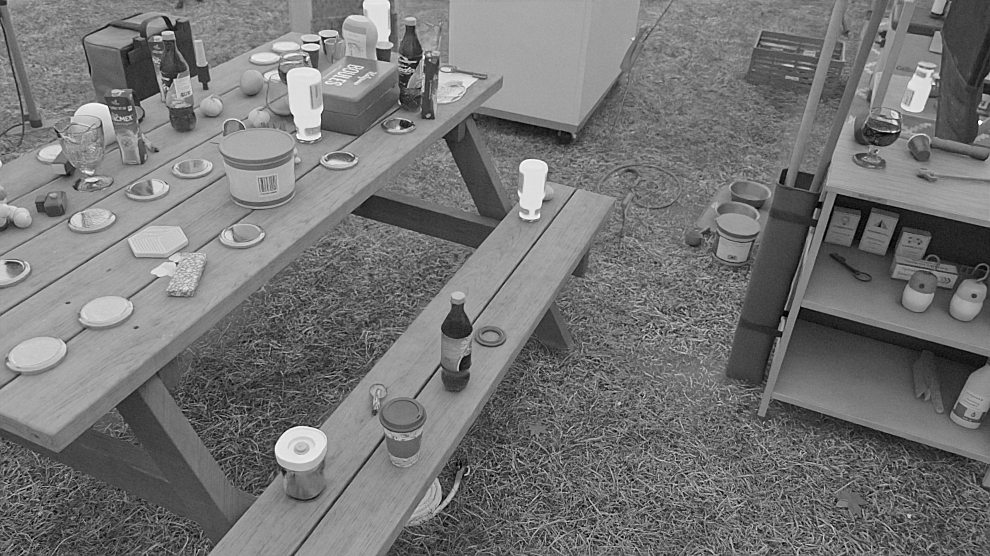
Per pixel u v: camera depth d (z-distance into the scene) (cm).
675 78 449.0
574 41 337.8
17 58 338.0
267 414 220.7
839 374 231.5
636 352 252.4
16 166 175.8
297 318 255.9
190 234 157.2
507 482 204.9
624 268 290.2
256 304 260.8
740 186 339.6
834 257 222.2
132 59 222.5
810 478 213.5
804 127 205.3
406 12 519.6
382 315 261.1
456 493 201.7
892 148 206.8
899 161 200.6
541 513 199.6
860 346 242.6
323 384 233.3
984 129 275.6
